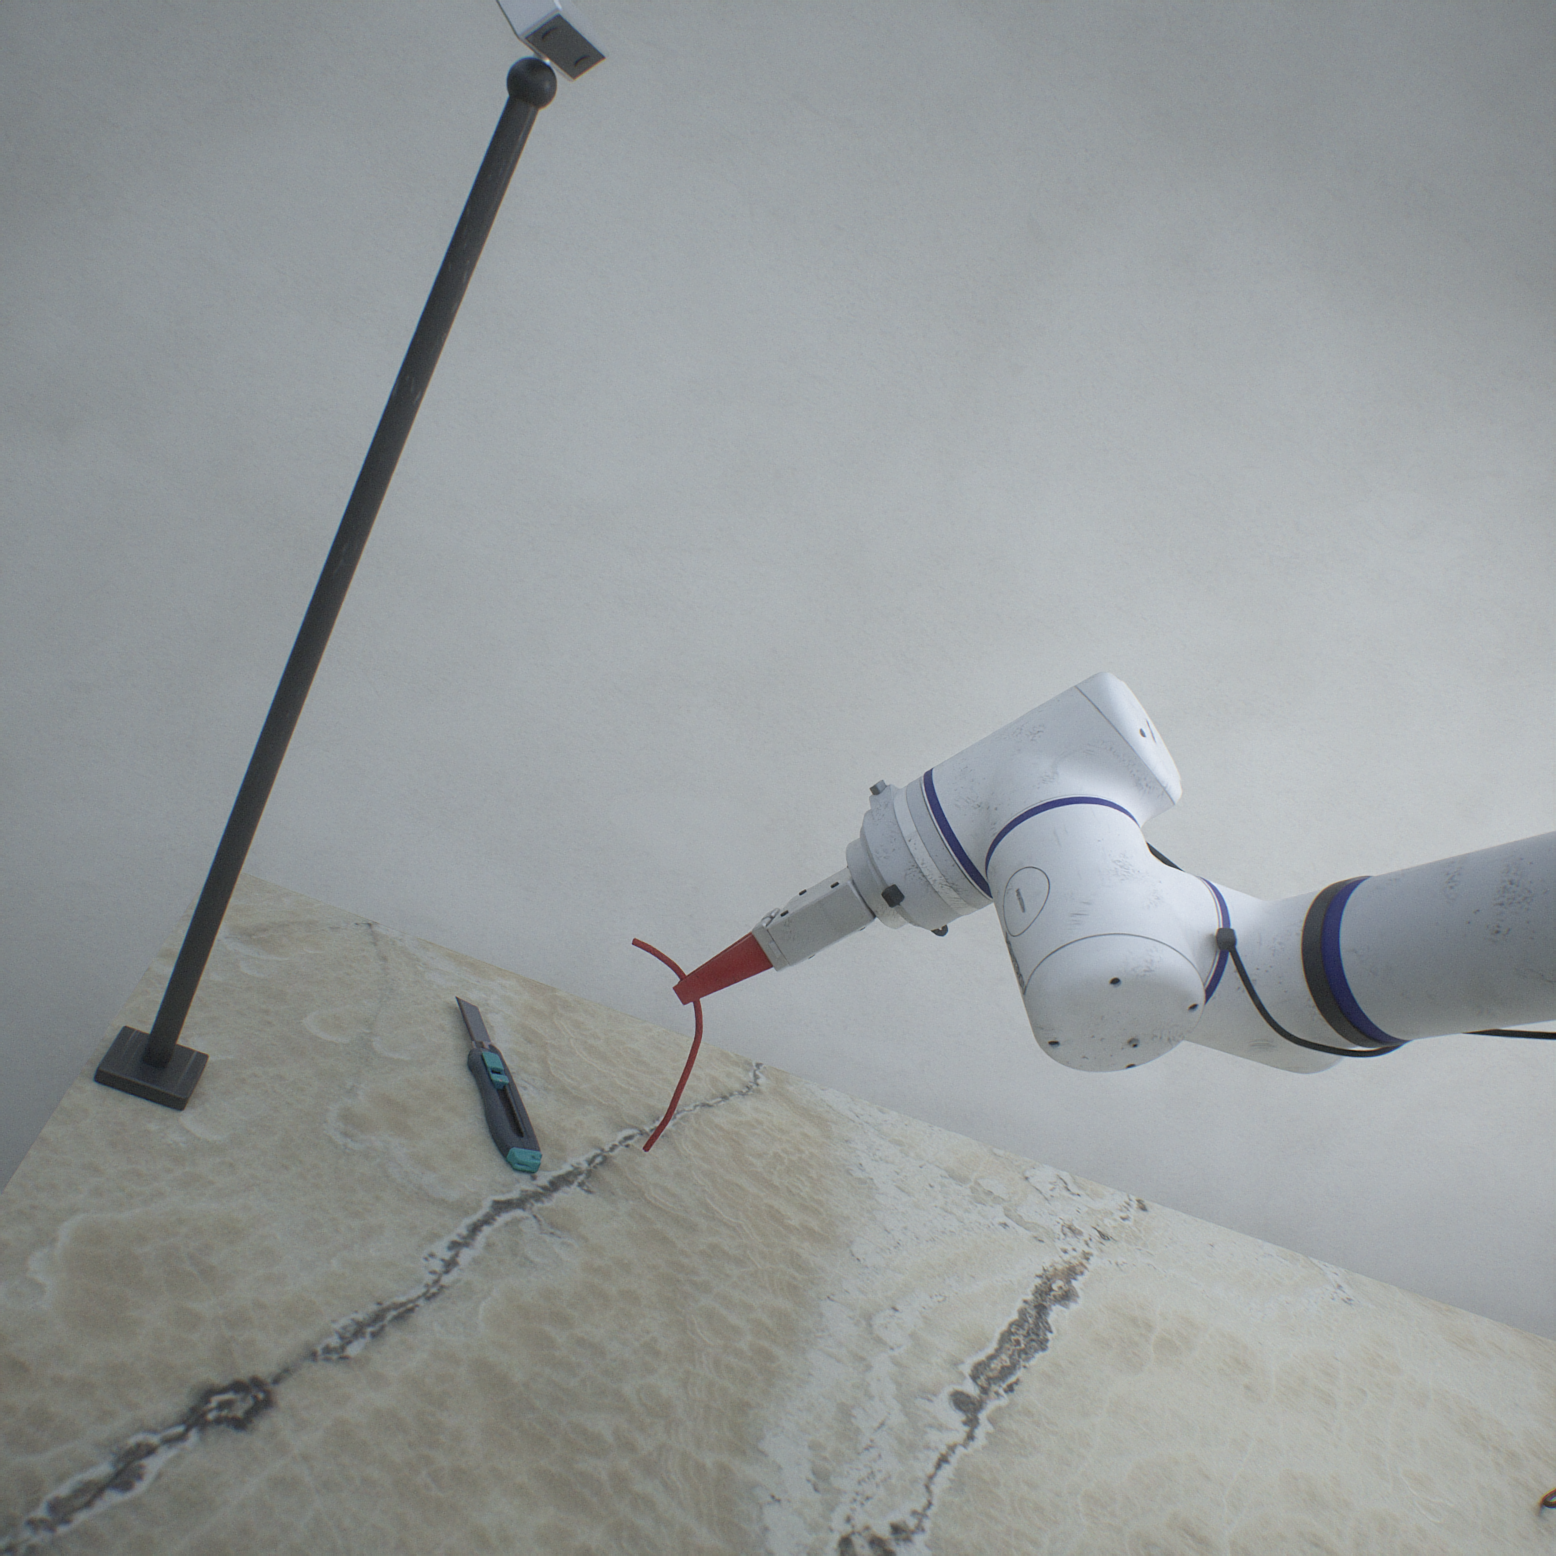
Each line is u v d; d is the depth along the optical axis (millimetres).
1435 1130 1819
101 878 1548
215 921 948
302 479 1438
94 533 1434
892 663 1556
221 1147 950
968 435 1487
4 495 1414
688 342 1432
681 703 1548
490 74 1338
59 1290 777
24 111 1307
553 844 1585
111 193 1337
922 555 1522
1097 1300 1276
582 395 1439
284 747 918
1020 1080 1735
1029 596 1547
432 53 1327
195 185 1343
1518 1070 1803
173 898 1563
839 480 1490
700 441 1464
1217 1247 1486
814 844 1614
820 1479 909
